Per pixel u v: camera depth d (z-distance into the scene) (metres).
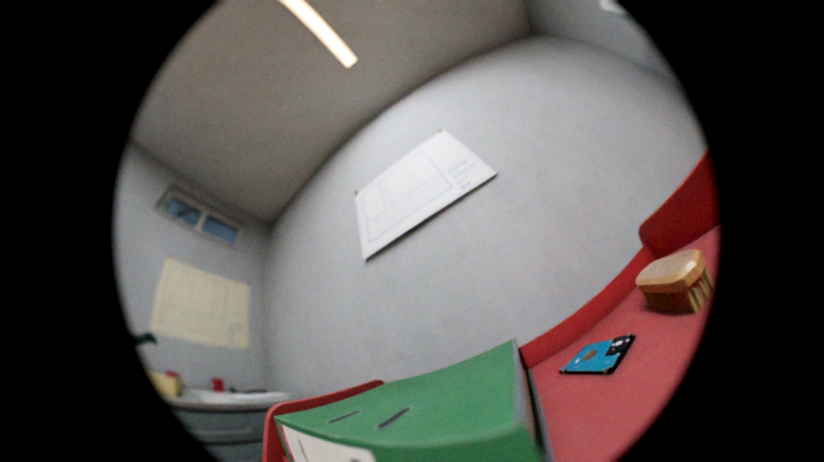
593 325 0.201
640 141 0.278
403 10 0.697
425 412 0.106
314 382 0.575
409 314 0.518
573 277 0.333
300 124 1.165
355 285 0.675
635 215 0.267
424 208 0.636
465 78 0.950
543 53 0.703
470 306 0.443
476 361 0.236
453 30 0.901
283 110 1.006
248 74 0.636
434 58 1.095
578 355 0.151
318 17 0.541
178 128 0.490
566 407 0.082
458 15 0.783
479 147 0.642
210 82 0.472
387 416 0.116
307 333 0.716
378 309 0.579
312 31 0.632
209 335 0.606
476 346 0.389
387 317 0.550
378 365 0.489
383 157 0.953
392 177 0.824
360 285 0.662
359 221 0.812
